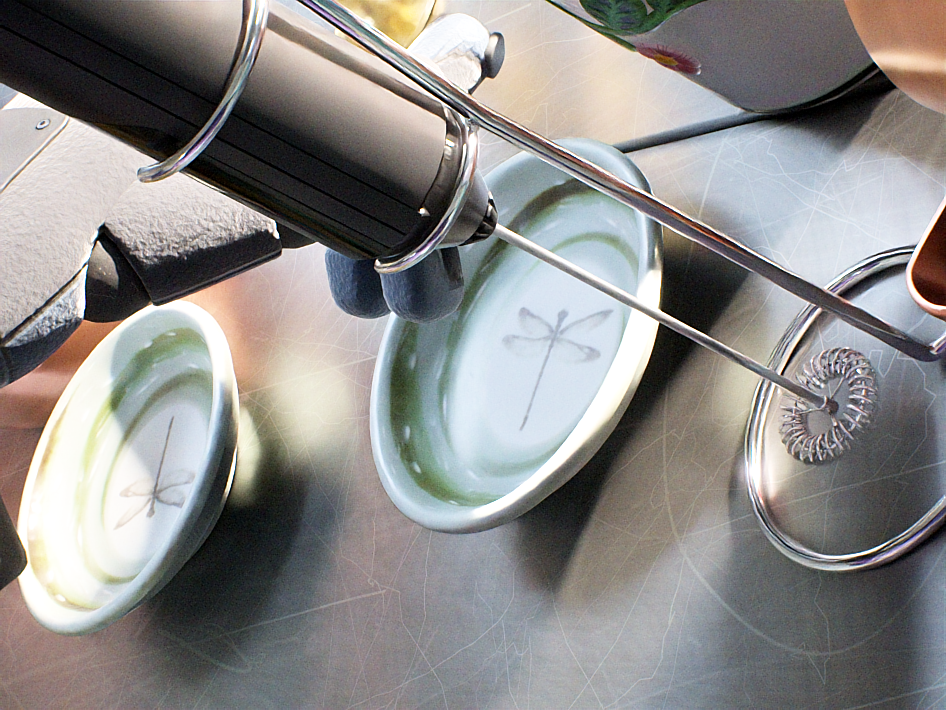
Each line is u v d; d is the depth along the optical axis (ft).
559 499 1.971
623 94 2.104
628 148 2.086
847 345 1.792
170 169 1.405
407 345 2.091
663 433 1.907
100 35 1.355
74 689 2.418
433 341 2.093
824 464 1.765
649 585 1.856
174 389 2.421
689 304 1.940
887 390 1.745
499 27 2.285
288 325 2.369
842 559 1.699
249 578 2.261
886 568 1.684
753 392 1.848
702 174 1.986
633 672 1.834
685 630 1.809
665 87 2.064
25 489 2.469
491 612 1.983
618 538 1.901
